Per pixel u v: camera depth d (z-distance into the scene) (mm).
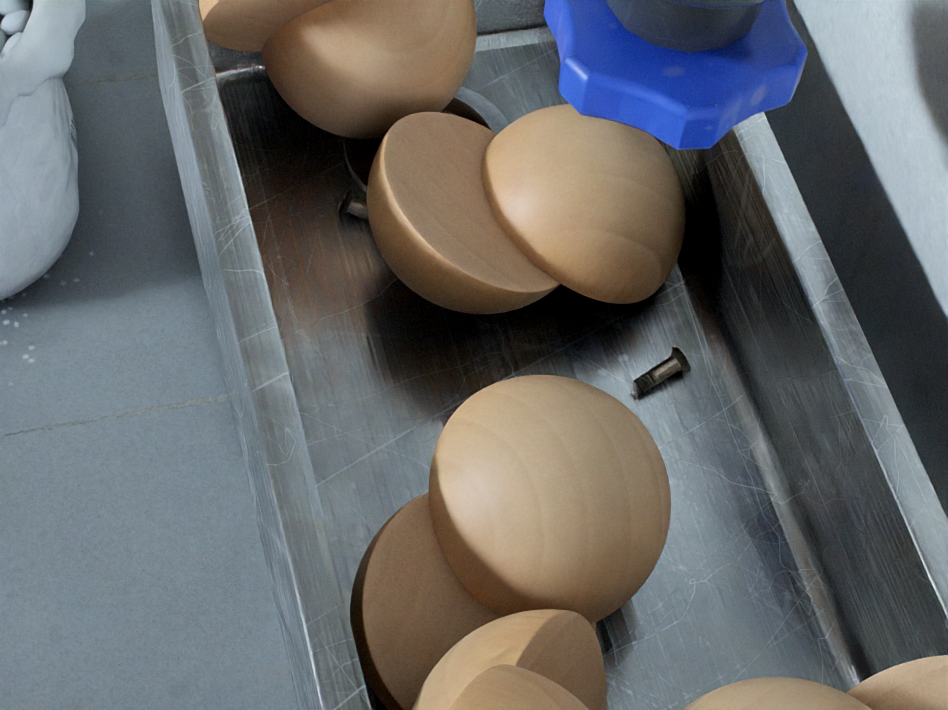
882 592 547
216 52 684
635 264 618
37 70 1143
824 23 634
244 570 1209
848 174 636
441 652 527
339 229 658
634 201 613
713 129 489
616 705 564
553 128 621
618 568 531
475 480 527
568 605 532
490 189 622
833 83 635
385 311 640
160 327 1311
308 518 508
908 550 524
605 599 536
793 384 588
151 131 1411
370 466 605
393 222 598
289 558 502
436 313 641
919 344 605
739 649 577
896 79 588
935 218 578
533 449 525
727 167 612
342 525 592
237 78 693
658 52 494
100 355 1294
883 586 545
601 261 613
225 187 571
